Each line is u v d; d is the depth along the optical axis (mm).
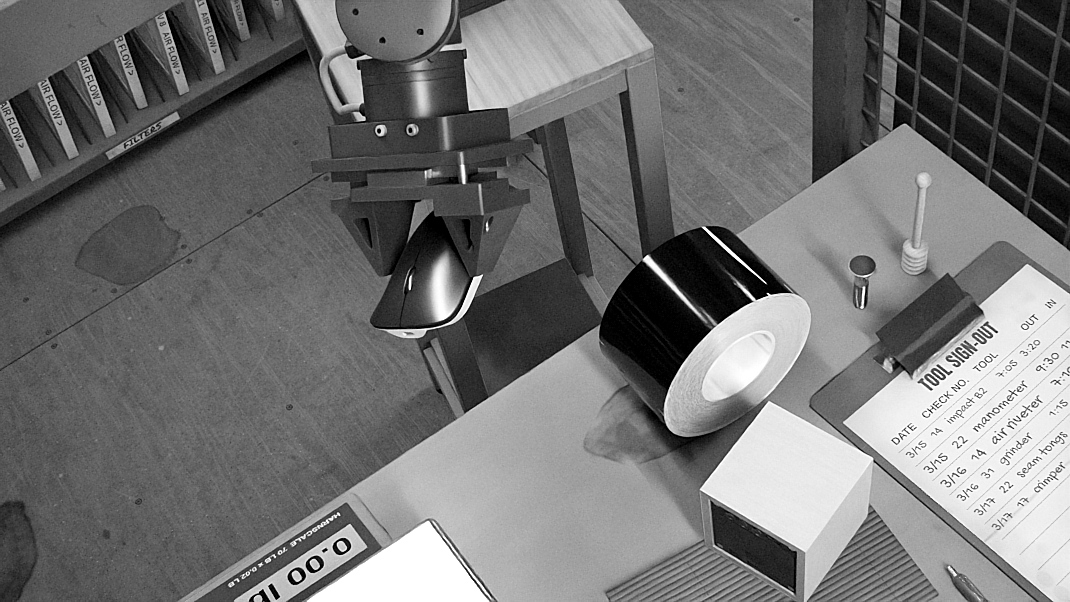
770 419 938
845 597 941
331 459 2185
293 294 2406
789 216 1159
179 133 2707
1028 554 938
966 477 982
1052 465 976
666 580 970
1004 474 978
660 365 959
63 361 2395
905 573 944
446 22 660
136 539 2148
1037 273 1080
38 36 375
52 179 2569
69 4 374
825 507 891
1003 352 1041
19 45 373
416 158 711
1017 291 1072
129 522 2170
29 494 2232
